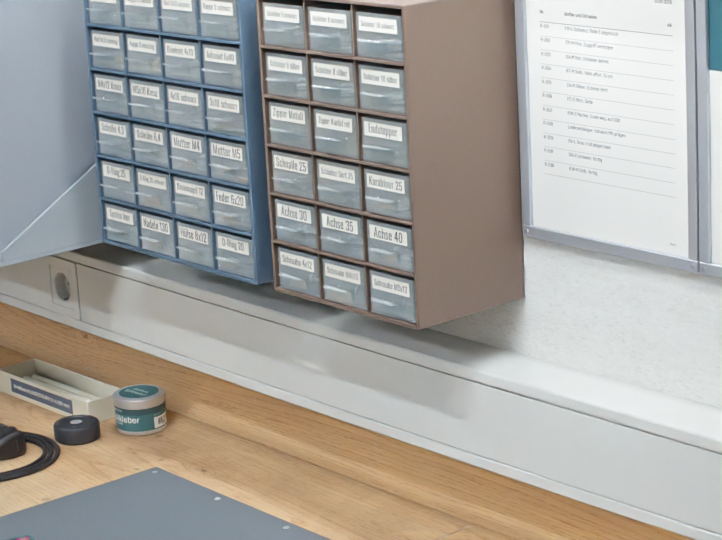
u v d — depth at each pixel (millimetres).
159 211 2279
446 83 1937
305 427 2371
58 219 2418
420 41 1905
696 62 1811
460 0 1931
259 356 2329
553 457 1978
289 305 2306
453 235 1978
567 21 1928
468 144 1971
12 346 2890
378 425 2183
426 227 1951
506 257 2033
